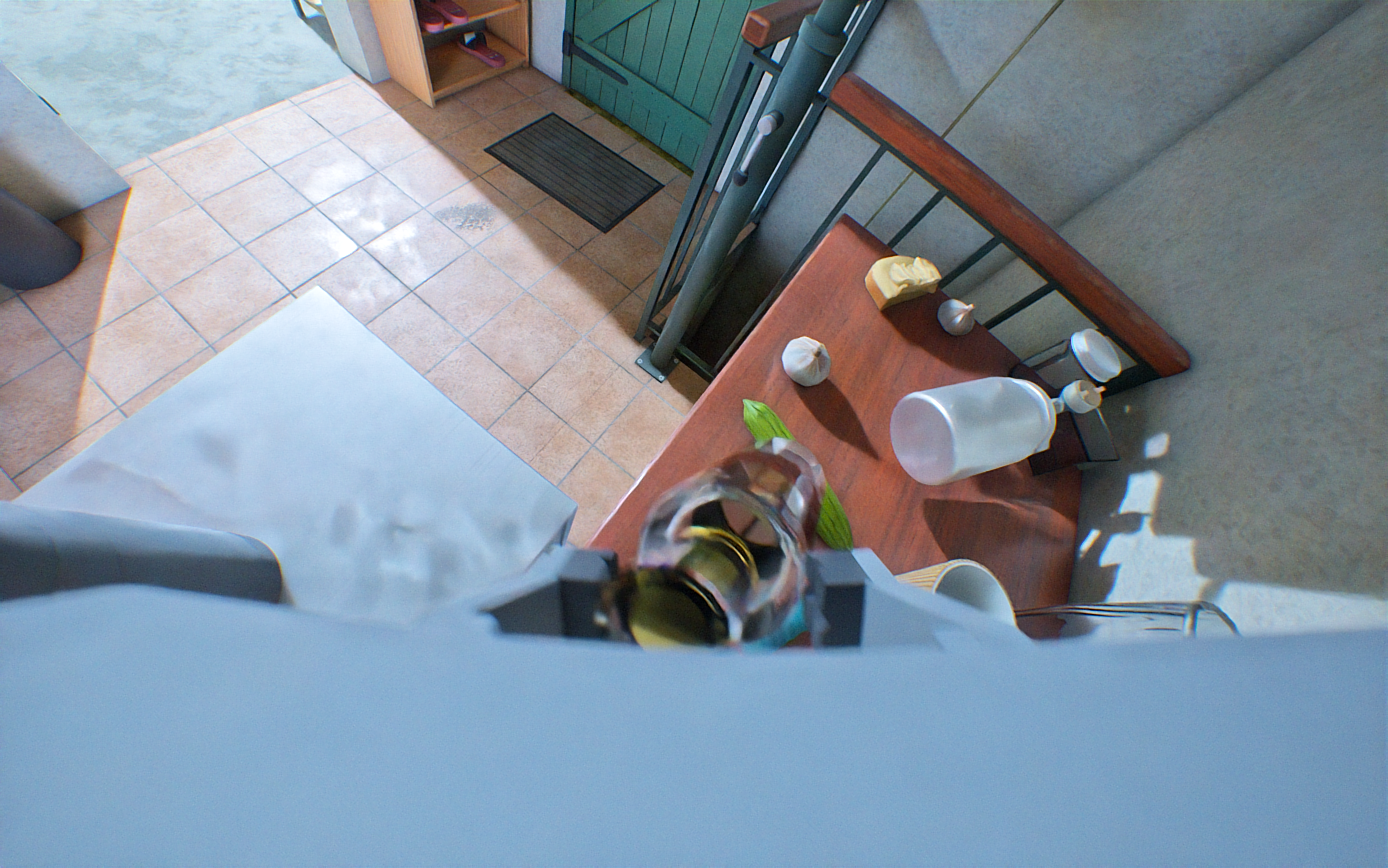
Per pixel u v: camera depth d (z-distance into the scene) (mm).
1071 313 849
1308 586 302
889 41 1073
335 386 365
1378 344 350
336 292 1171
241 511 306
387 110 1497
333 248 1221
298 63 1477
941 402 382
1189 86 794
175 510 292
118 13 1343
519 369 1240
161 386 943
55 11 1271
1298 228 493
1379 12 559
